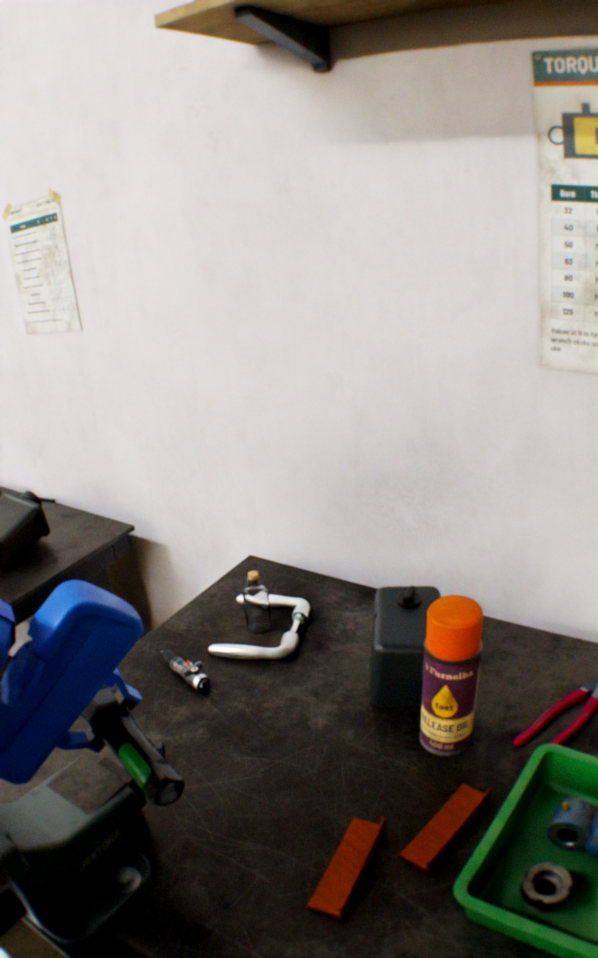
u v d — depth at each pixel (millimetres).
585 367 810
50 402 1502
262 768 768
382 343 972
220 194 1016
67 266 1282
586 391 825
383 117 817
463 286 864
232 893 606
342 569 1200
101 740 572
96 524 1418
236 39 815
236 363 1143
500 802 677
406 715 827
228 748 803
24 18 1072
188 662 919
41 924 540
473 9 680
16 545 1252
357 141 854
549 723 777
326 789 729
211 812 709
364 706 851
